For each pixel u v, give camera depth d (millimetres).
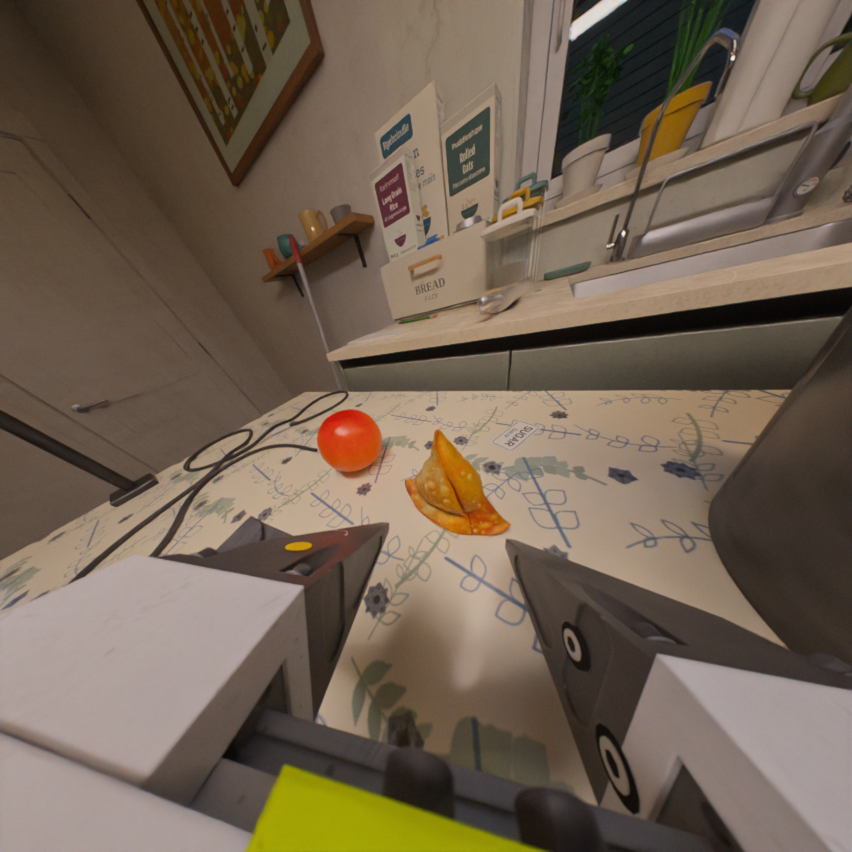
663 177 457
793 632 82
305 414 474
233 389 1719
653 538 126
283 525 212
